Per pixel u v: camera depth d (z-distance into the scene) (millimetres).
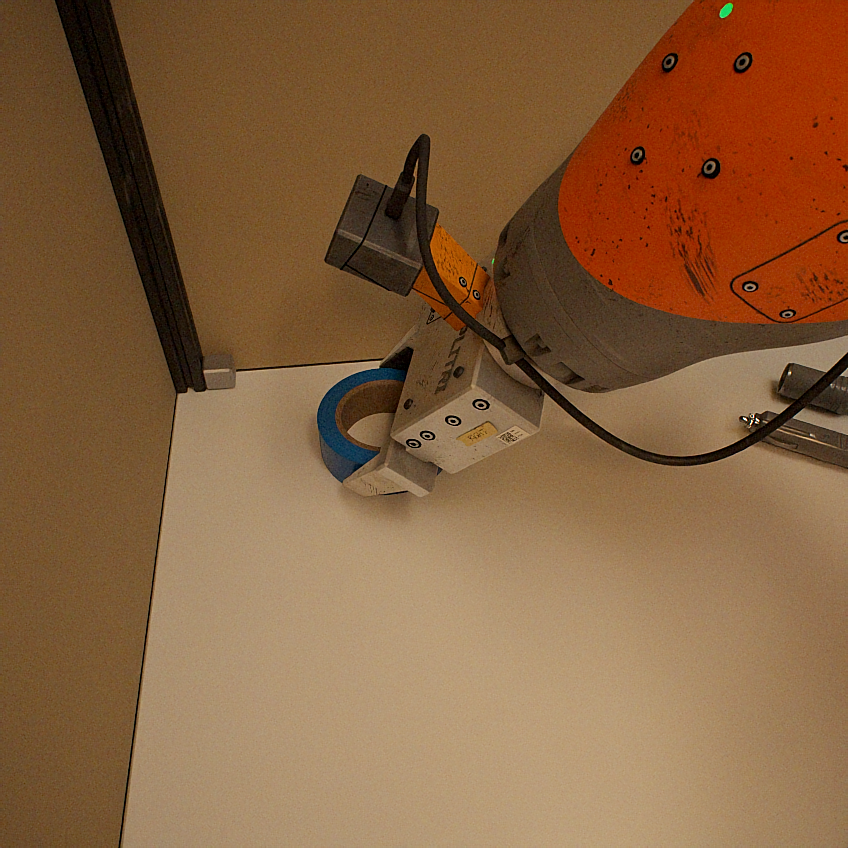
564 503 469
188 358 508
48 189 321
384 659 399
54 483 300
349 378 502
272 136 427
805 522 461
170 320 490
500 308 346
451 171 456
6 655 248
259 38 390
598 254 291
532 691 388
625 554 444
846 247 239
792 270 251
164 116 412
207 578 431
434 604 421
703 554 445
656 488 478
